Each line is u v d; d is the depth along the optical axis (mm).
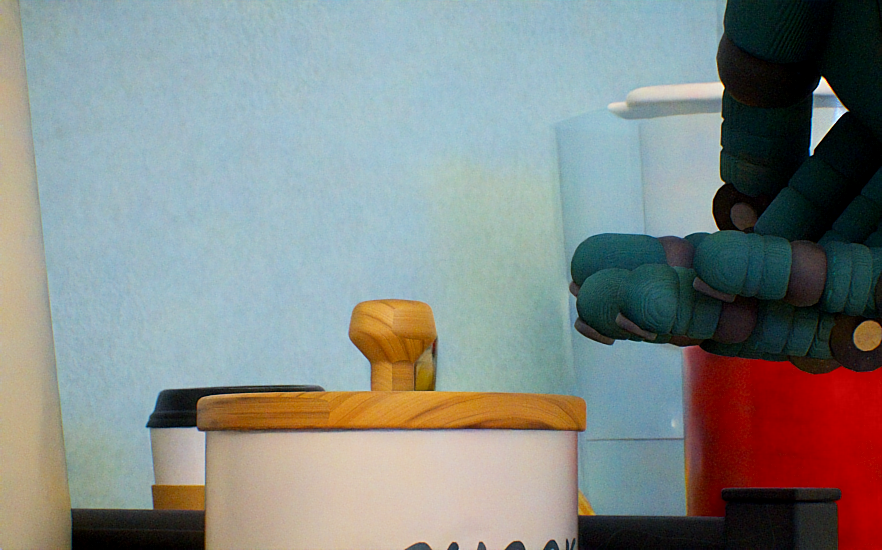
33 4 971
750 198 511
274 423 511
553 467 526
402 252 1150
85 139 991
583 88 1275
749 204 512
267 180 1077
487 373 1199
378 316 542
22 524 597
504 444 514
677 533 568
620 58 1304
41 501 607
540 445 522
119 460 998
